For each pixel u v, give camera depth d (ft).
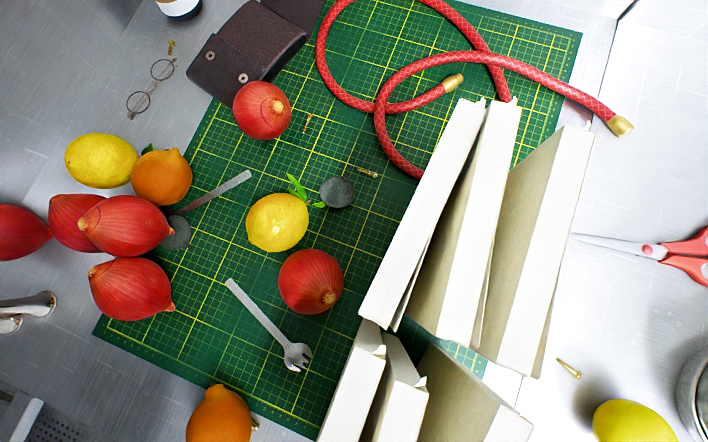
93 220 1.095
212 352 1.276
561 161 0.645
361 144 1.422
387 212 1.349
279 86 1.512
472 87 1.444
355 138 1.430
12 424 1.279
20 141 1.398
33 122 1.419
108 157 1.209
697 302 1.205
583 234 1.269
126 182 1.325
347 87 1.487
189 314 1.314
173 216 1.376
